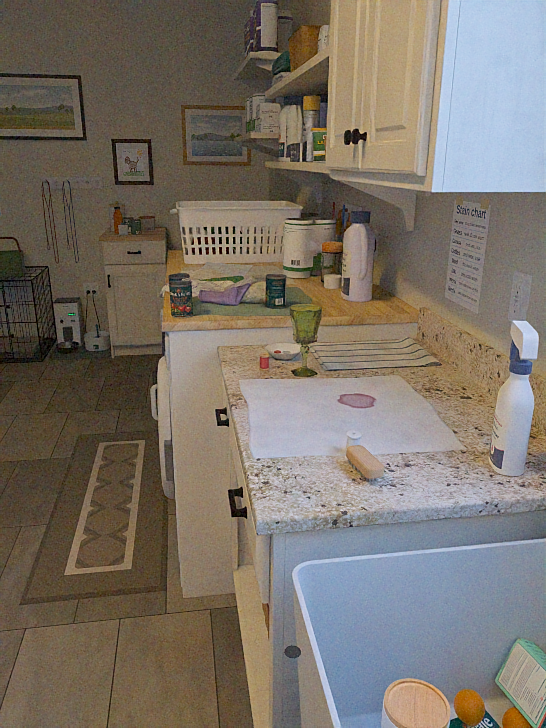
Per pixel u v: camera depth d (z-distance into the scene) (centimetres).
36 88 439.7
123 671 178.5
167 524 250.1
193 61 451.3
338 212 264.3
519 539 104.8
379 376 154.6
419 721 84.6
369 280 199.2
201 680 175.6
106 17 433.1
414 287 193.9
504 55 95.9
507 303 138.9
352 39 134.9
